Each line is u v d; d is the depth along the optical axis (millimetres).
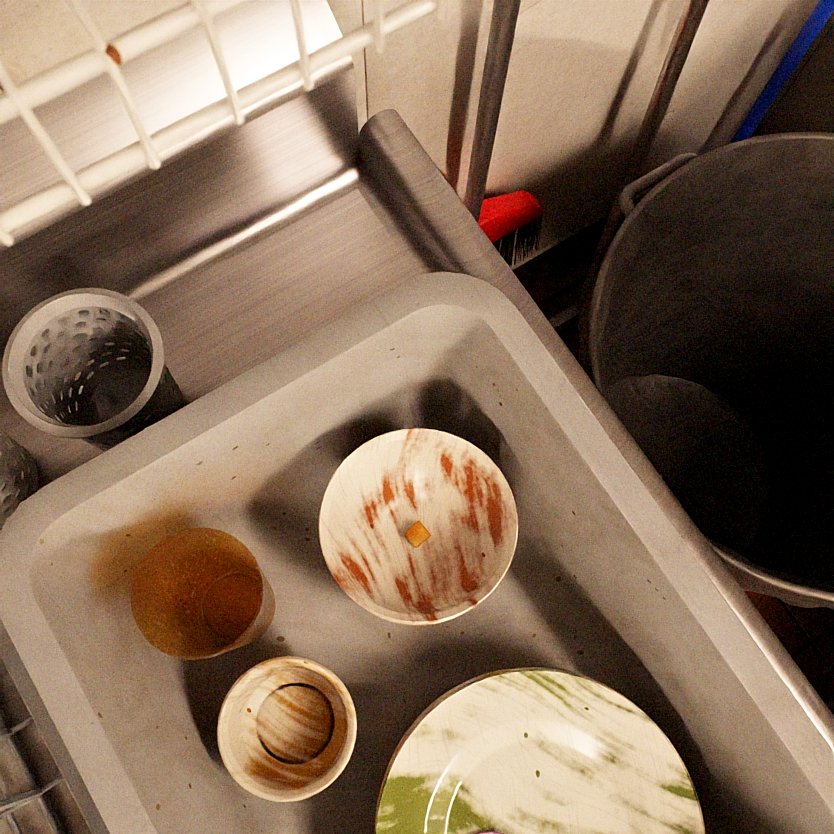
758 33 1289
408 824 616
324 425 679
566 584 719
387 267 811
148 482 593
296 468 719
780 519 1547
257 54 670
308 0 671
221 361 784
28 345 651
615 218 1377
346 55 273
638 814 626
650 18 1060
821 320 1347
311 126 739
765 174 1095
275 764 680
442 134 1020
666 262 1249
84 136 646
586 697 640
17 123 629
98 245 716
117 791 524
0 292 697
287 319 796
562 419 591
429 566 687
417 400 740
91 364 746
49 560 577
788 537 1474
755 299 1386
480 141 977
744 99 1507
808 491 1490
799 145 1064
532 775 635
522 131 1131
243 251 812
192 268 805
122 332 704
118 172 261
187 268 804
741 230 1218
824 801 531
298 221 822
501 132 1100
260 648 715
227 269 807
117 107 648
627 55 1111
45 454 758
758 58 1376
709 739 630
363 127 783
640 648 657
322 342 601
